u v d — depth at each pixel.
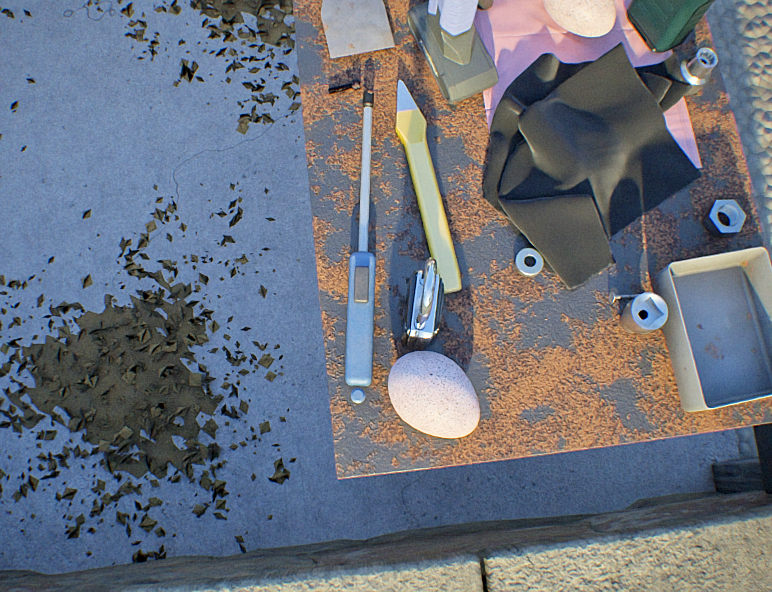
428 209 0.613
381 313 0.605
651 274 0.616
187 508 1.238
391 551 1.045
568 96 0.641
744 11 1.492
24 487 1.239
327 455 1.263
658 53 0.665
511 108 0.625
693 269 0.610
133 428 1.266
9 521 1.226
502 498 1.249
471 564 0.755
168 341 1.296
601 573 0.754
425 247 0.619
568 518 1.218
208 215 1.359
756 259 0.591
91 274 1.330
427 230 0.611
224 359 1.298
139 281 1.328
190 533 1.228
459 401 0.537
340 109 0.647
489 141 0.642
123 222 1.354
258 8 1.453
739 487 1.165
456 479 1.256
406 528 1.236
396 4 0.673
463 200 0.629
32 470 1.247
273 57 1.434
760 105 1.440
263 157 1.387
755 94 1.446
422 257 0.617
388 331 0.602
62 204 1.361
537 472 1.260
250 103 1.412
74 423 1.252
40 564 1.211
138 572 1.039
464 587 0.749
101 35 1.445
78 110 1.406
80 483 1.244
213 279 1.331
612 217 0.625
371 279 0.592
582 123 0.632
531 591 0.749
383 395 0.590
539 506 1.247
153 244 1.345
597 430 0.586
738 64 1.461
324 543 1.221
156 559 1.215
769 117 1.434
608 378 0.596
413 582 0.750
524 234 0.614
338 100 0.649
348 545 1.203
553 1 0.631
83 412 1.264
